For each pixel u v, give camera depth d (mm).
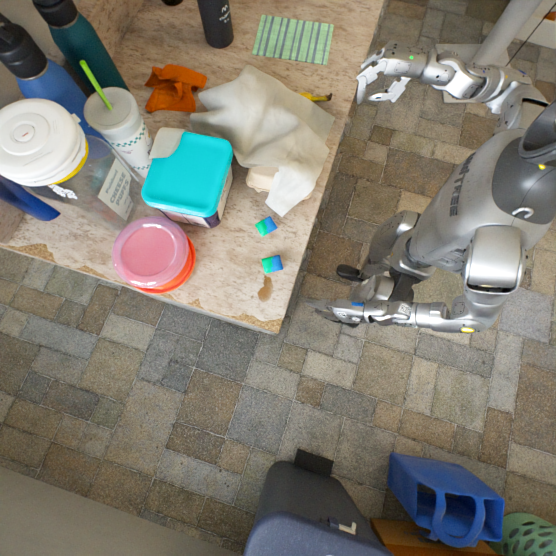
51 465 1387
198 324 1539
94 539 1143
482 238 472
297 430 1425
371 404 1453
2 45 478
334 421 1435
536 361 1503
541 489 1372
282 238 677
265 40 806
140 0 822
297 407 1449
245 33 813
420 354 1509
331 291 1581
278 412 1443
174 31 814
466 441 1417
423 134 1806
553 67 1925
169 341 1519
